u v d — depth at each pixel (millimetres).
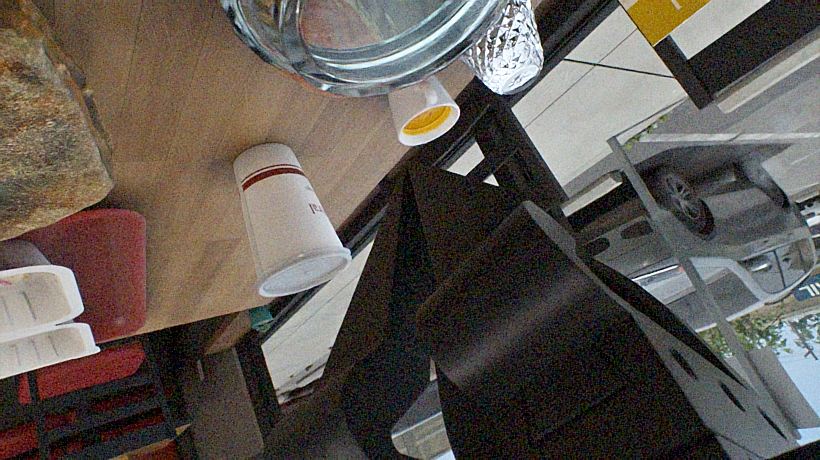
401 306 86
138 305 685
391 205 114
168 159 454
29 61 226
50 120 251
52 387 1919
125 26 314
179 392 3453
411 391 75
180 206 536
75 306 545
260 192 467
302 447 68
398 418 70
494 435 95
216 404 2883
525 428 53
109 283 631
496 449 94
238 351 2560
